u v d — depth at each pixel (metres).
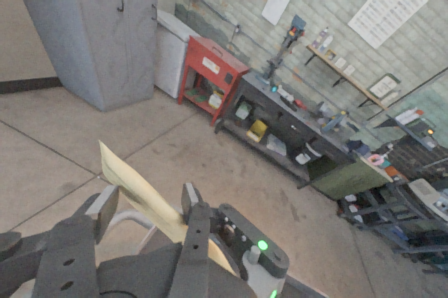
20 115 0.951
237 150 1.919
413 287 1.966
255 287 0.059
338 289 1.339
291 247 1.372
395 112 1.686
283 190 1.873
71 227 0.060
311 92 1.836
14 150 0.830
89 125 1.138
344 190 2.084
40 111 1.025
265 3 1.467
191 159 1.435
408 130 1.545
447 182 1.745
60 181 0.845
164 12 1.542
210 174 1.436
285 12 1.458
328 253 1.566
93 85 1.098
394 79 1.398
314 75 1.712
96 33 0.891
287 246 1.356
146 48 1.258
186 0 1.656
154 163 1.211
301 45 1.579
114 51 1.044
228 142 1.931
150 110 1.578
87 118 1.165
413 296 1.840
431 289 2.168
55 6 0.792
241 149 1.981
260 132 2.154
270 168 2.045
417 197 1.878
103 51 0.983
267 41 1.653
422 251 2.069
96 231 0.074
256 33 1.641
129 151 1.168
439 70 1.371
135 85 1.392
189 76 1.884
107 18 0.895
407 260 2.363
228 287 0.051
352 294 1.383
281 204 1.683
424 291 2.039
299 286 0.408
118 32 0.994
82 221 0.064
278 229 1.429
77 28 0.834
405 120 1.595
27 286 0.592
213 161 1.570
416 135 1.550
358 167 1.782
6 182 0.739
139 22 1.077
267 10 1.476
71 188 0.850
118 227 0.845
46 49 1.019
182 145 1.491
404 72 1.453
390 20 1.274
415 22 1.243
